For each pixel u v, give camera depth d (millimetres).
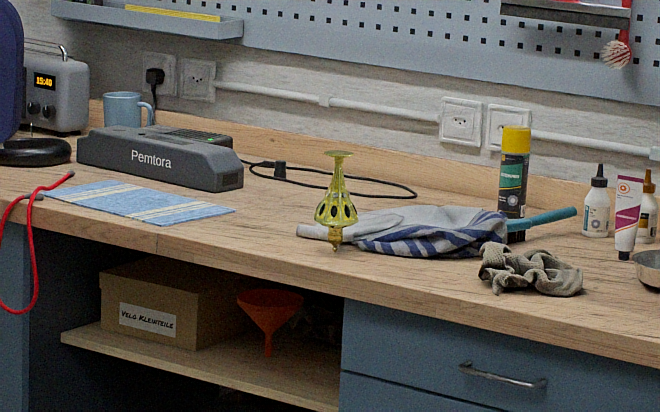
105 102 3740
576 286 2773
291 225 3131
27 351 3344
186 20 3628
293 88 3635
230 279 3411
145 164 3432
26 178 3392
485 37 3354
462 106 3417
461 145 3442
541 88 3307
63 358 3427
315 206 3281
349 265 2888
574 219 3278
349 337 2917
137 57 3846
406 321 2851
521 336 2684
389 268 2882
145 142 3425
